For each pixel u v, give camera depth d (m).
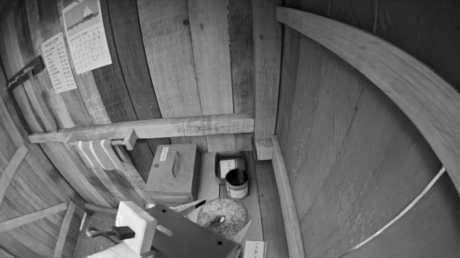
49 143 0.874
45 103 0.668
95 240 1.248
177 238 0.188
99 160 0.750
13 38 0.350
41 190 0.896
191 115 0.774
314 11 0.273
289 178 0.564
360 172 0.201
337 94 0.259
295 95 0.470
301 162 0.460
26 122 0.739
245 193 0.657
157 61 0.616
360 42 0.145
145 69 0.632
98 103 0.709
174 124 0.738
